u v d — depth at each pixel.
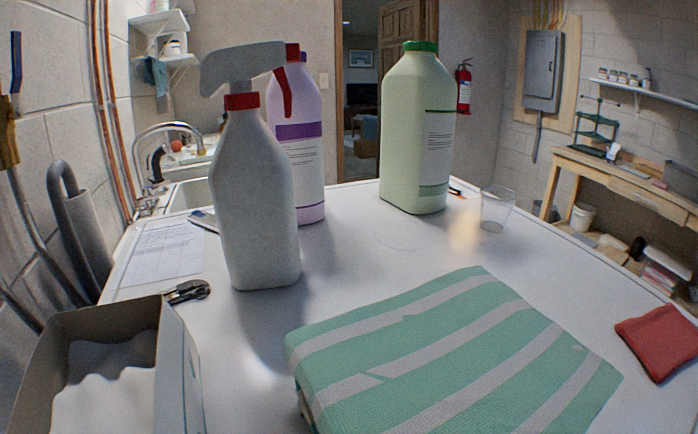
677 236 1.241
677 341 0.170
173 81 1.600
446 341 0.150
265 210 0.270
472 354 0.140
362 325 0.161
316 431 0.132
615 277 0.294
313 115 0.379
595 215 1.824
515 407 0.106
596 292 0.275
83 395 0.143
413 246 0.387
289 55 0.230
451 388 0.122
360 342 0.151
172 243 0.401
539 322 0.154
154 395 0.119
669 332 0.184
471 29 2.170
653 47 1.074
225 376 0.212
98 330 0.185
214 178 0.248
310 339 0.154
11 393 0.168
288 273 0.308
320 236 0.416
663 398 0.132
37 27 0.259
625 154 1.569
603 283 0.287
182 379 0.160
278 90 0.356
